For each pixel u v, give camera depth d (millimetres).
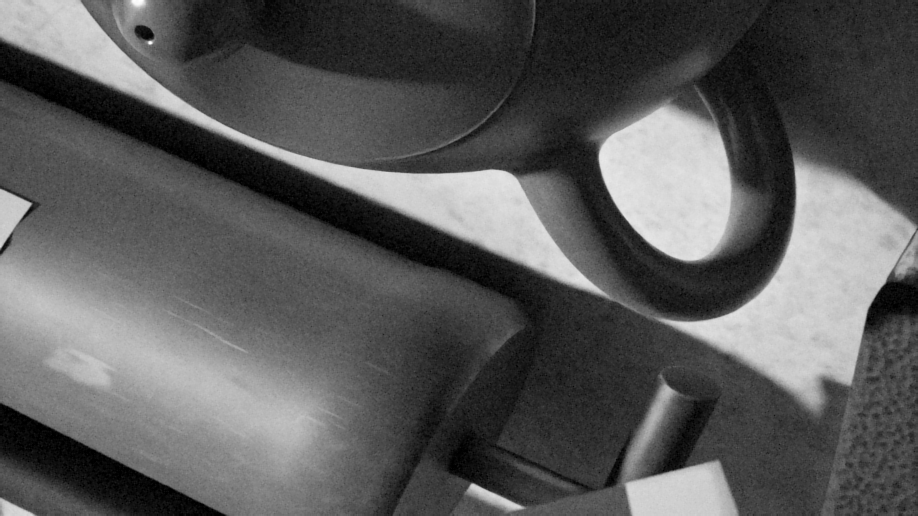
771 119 245
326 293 282
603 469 326
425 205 302
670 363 300
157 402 282
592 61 193
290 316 279
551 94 196
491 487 292
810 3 241
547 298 303
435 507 301
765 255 236
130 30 182
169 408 281
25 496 323
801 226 267
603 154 276
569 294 300
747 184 244
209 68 202
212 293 282
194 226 289
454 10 184
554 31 187
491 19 185
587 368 310
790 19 244
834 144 254
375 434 271
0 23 323
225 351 278
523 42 188
